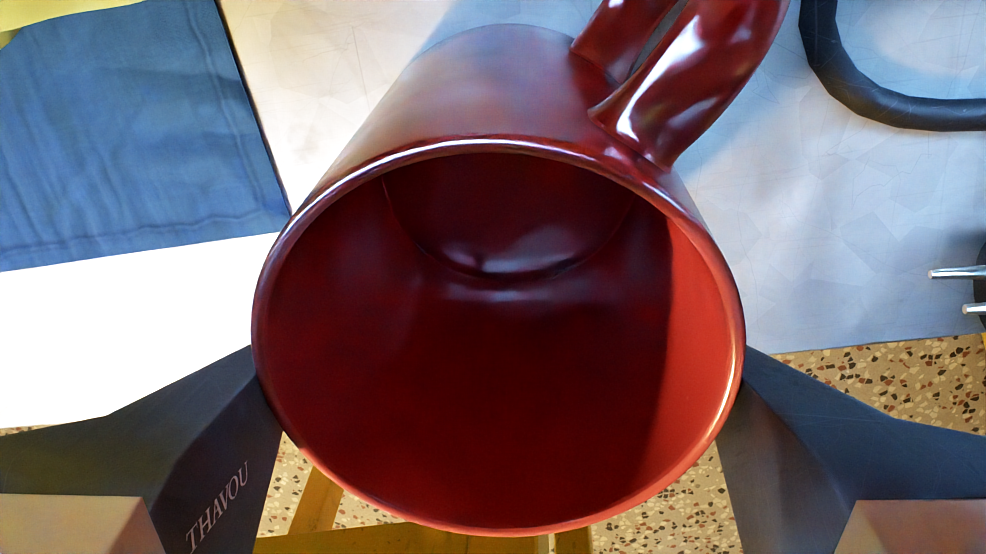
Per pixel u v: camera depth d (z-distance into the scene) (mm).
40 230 207
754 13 91
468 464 139
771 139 181
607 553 1216
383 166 88
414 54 175
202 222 203
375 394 142
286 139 189
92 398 245
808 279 203
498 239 197
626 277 172
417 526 331
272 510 1205
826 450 84
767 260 200
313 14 171
